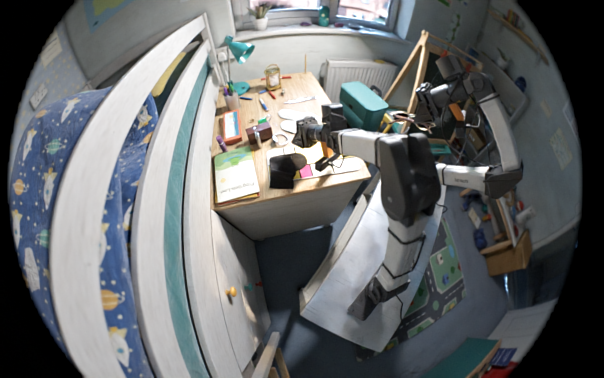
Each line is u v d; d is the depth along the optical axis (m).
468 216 1.172
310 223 1.034
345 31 0.801
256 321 0.623
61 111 0.085
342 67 0.989
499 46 0.420
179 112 0.398
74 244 0.071
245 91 0.884
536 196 0.476
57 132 0.082
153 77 0.259
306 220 0.954
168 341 0.152
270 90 0.882
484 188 0.282
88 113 0.137
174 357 0.139
